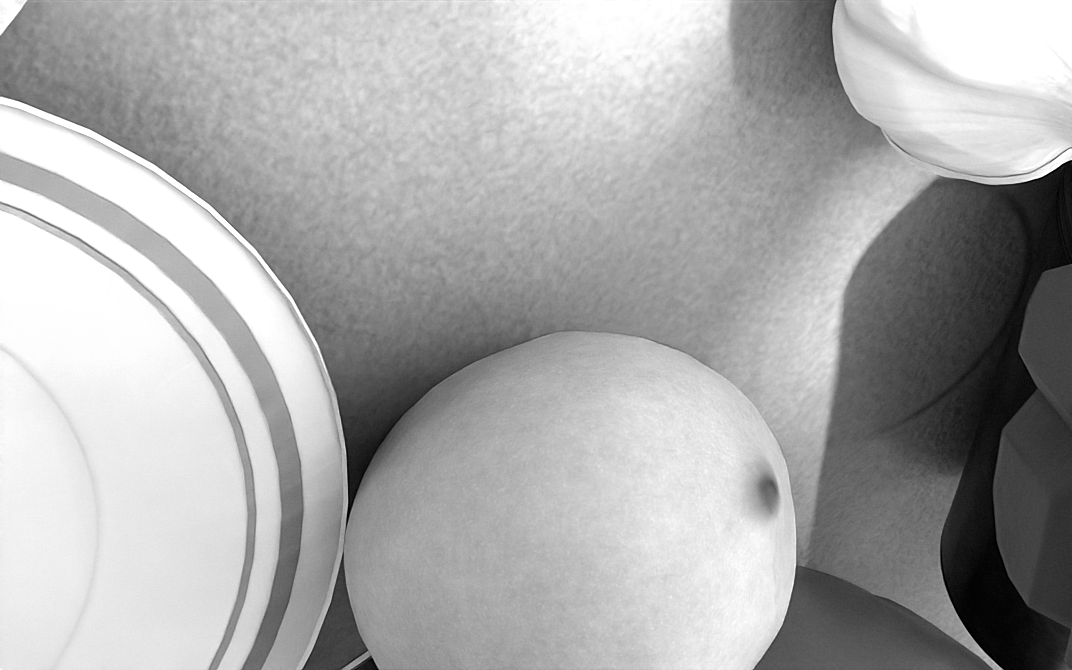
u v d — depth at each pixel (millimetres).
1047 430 99
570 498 285
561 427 290
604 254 331
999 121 296
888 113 301
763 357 366
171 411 295
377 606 303
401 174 301
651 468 287
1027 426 100
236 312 282
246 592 322
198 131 279
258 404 296
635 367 299
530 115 305
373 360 323
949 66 285
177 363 287
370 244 307
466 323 327
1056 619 98
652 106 315
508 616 287
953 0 280
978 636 389
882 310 373
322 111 287
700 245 340
